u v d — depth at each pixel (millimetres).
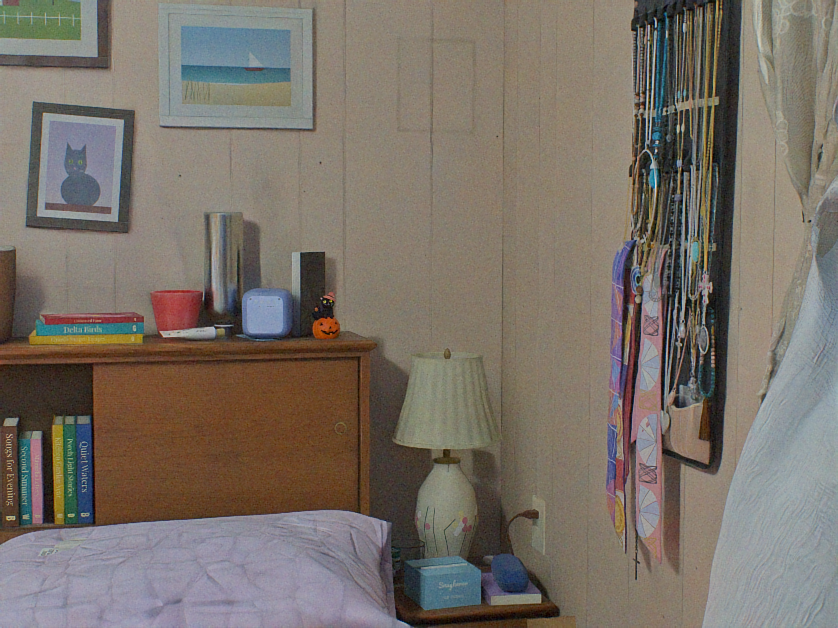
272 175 2888
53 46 2738
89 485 2671
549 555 2753
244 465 2699
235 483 2697
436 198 2983
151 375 2640
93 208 2779
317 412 2729
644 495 2131
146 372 2638
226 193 2866
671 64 2087
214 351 2641
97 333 2627
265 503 2716
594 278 2487
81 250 2799
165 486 2663
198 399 2667
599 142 2452
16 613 2096
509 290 2987
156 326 2849
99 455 2626
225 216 2764
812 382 1561
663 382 2150
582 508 2565
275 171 2889
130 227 2821
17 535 2582
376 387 2979
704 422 1977
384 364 2980
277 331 2696
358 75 2920
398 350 2986
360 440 2744
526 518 2894
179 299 2724
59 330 2606
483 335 3033
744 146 1913
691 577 2102
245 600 2142
